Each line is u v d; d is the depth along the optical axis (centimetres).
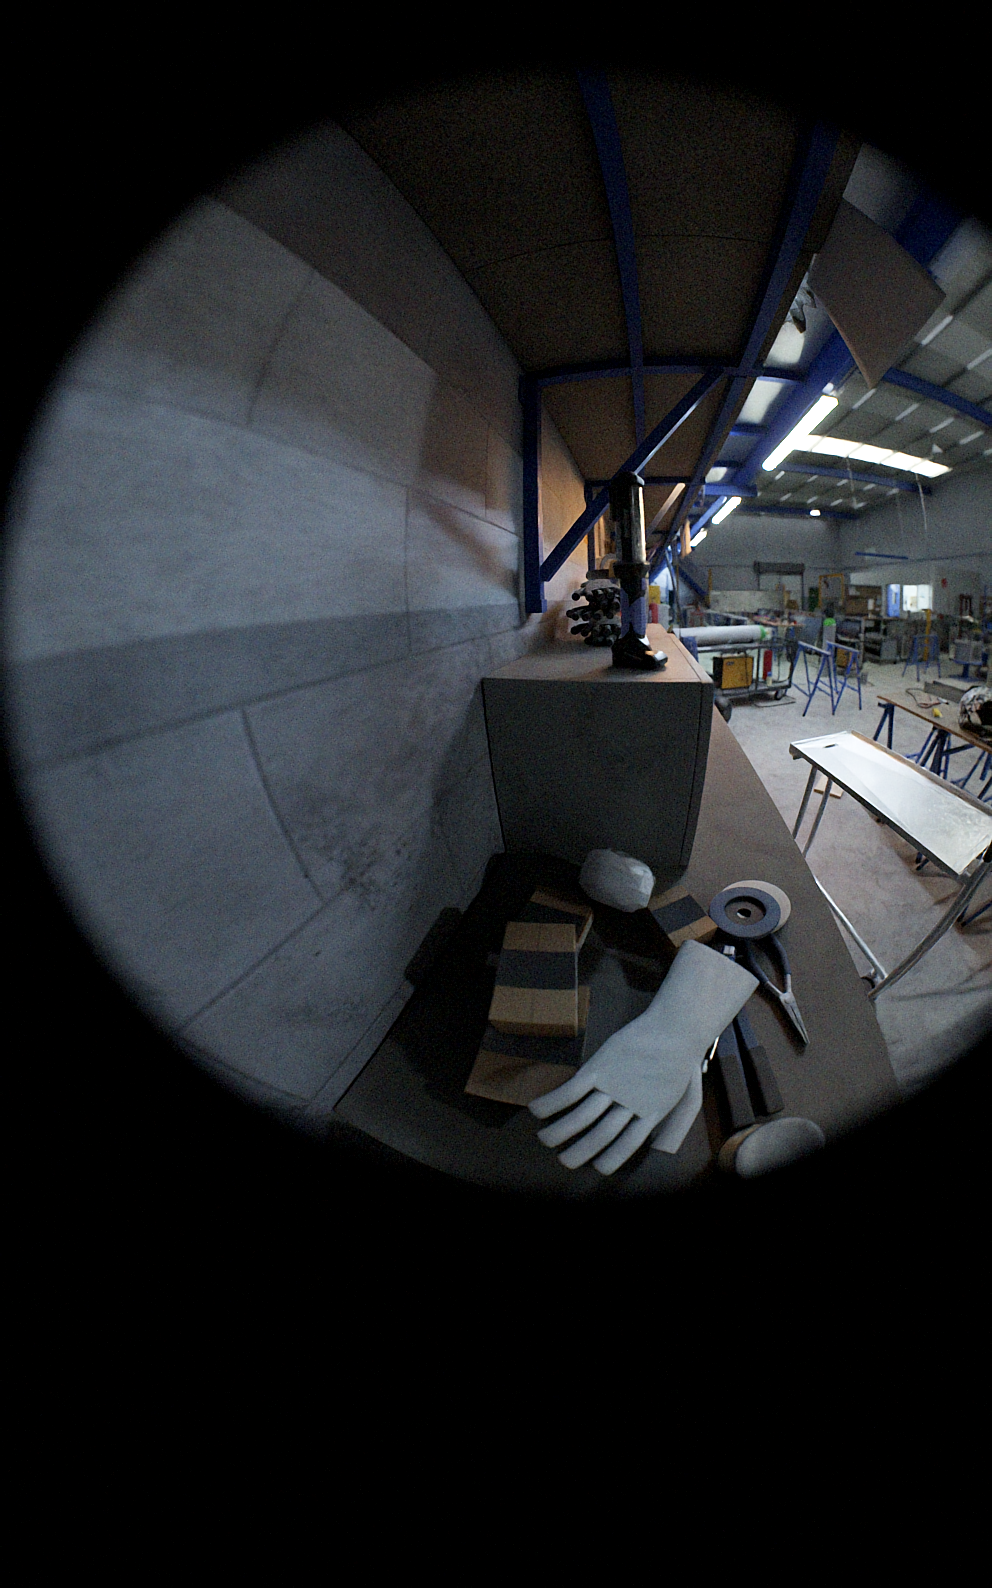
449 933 30.7
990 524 433.3
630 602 52.8
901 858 84.3
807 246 16.1
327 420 18.7
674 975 20.2
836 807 148.5
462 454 41.8
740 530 1680.9
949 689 107.0
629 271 29.9
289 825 15.2
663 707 43.4
